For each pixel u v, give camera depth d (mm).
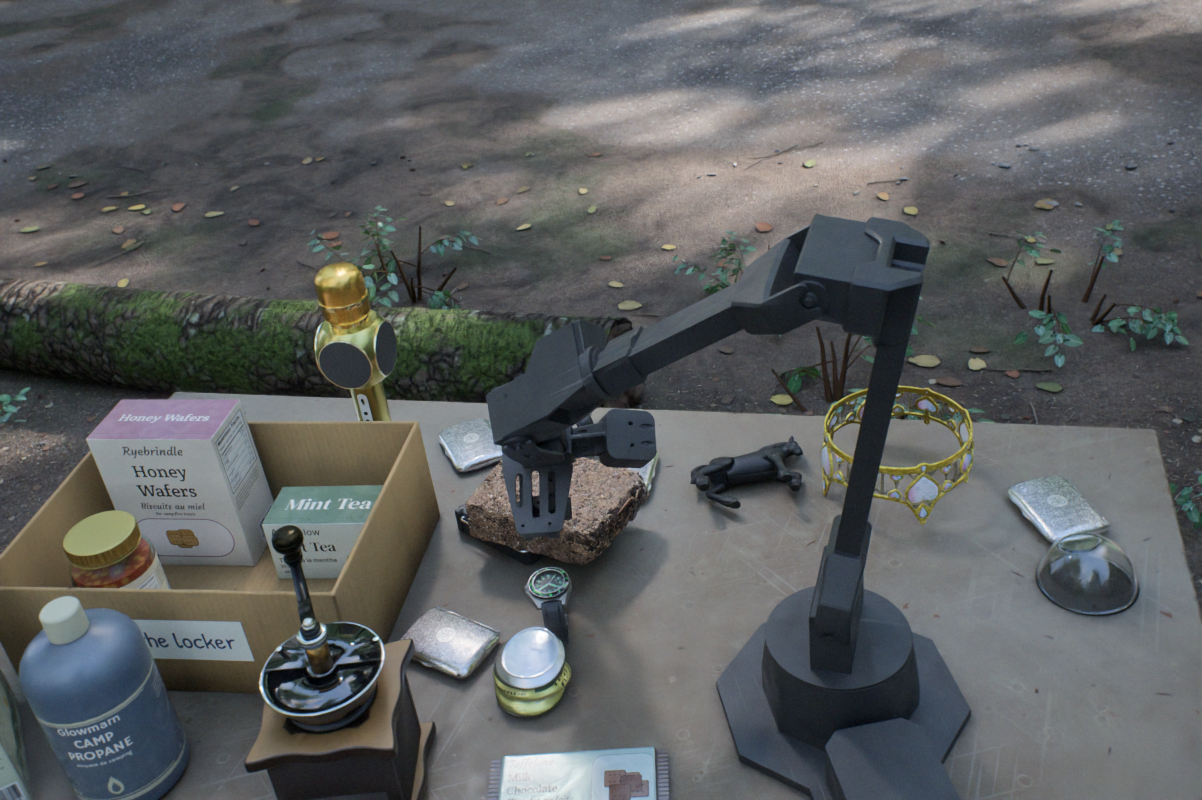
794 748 1037
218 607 1116
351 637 1002
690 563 1258
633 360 919
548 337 976
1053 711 1054
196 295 3492
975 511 1277
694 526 1307
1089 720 1042
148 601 1126
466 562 1300
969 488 1309
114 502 1308
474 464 1426
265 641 1132
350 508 1271
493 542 1304
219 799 1077
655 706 1105
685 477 1380
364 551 1153
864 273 803
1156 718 1038
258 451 1358
